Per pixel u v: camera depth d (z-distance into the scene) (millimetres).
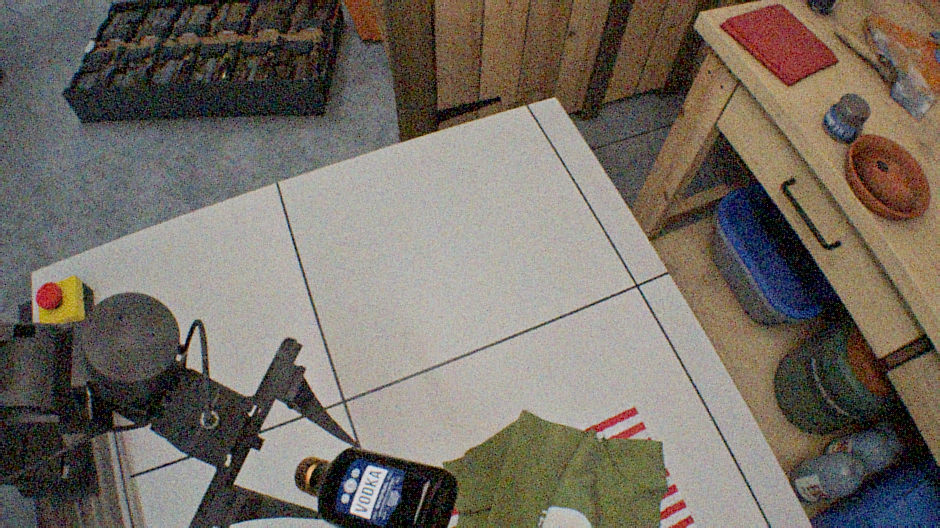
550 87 1657
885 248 691
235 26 1867
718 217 1276
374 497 371
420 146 910
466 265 809
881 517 844
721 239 1314
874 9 949
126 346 314
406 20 1234
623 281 803
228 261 801
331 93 1910
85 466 595
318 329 756
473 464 659
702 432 700
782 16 889
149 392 334
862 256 771
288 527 633
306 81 1731
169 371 335
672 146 1165
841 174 736
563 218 851
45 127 1833
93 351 301
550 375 735
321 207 850
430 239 828
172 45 1838
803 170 838
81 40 2064
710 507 654
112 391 317
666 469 676
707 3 1574
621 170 1782
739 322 1323
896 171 735
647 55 1714
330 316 766
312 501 649
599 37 1543
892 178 728
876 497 953
